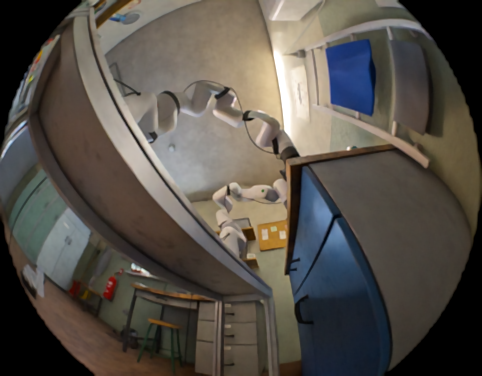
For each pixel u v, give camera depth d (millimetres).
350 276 140
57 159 148
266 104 1741
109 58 1063
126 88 1444
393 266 97
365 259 130
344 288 151
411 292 52
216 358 344
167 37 1103
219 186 2544
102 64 86
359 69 287
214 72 1478
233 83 1575
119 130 124
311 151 1192
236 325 647
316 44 458
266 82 1564
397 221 140
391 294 72
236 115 589
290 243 548
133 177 140
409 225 122
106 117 106
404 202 156
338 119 663
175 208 194
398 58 118
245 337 568
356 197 209
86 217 212
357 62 283
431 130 137
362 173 252
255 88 1615
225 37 1193
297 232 474
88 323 408
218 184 2518
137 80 1408
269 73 1489
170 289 1383
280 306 1068
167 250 317
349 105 441
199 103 563
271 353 322
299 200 400
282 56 1102
